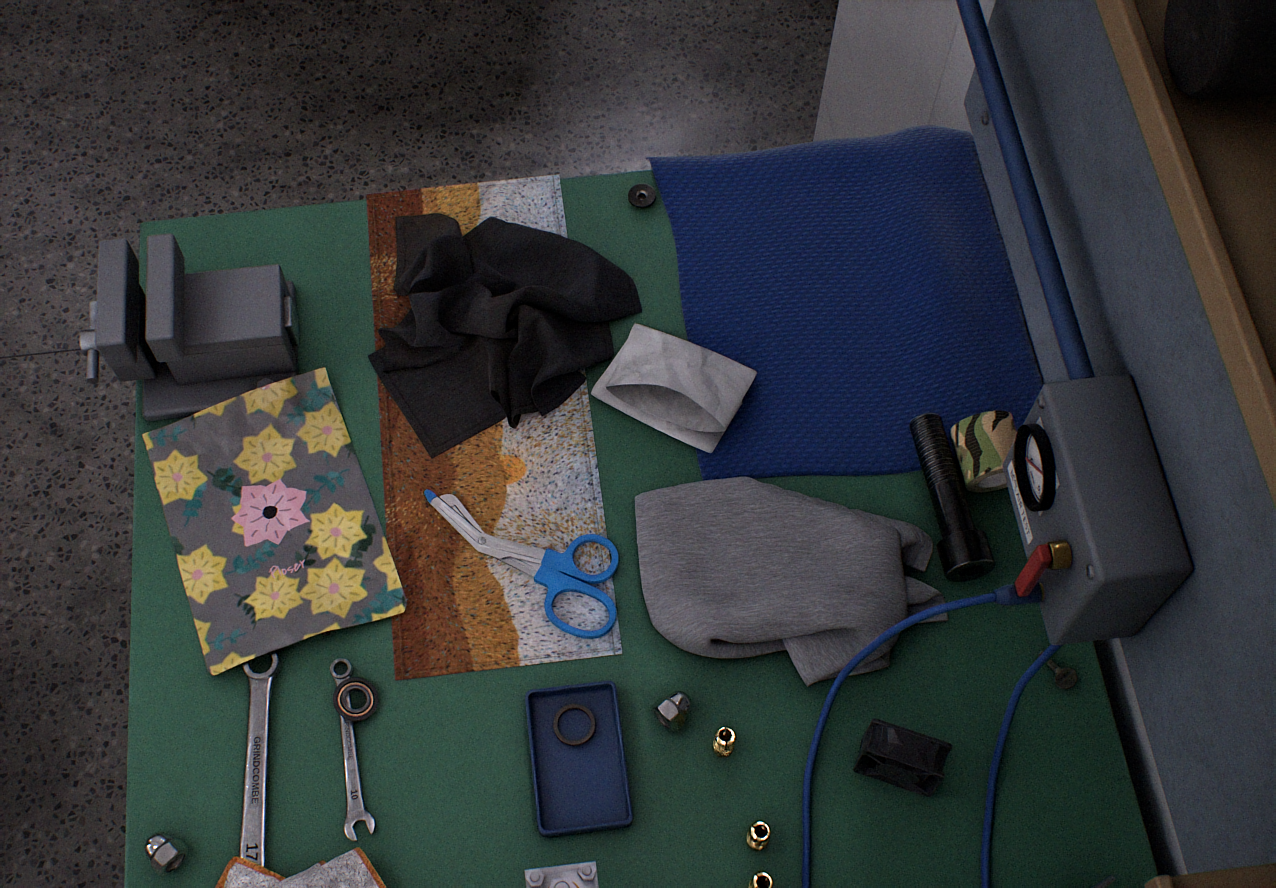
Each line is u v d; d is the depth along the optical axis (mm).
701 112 2431
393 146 2407
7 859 1902
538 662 1152
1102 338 1009
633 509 1211
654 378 1216
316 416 1246
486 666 1151
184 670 1153
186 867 1086
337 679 1143
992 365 1265
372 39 2508
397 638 1162
